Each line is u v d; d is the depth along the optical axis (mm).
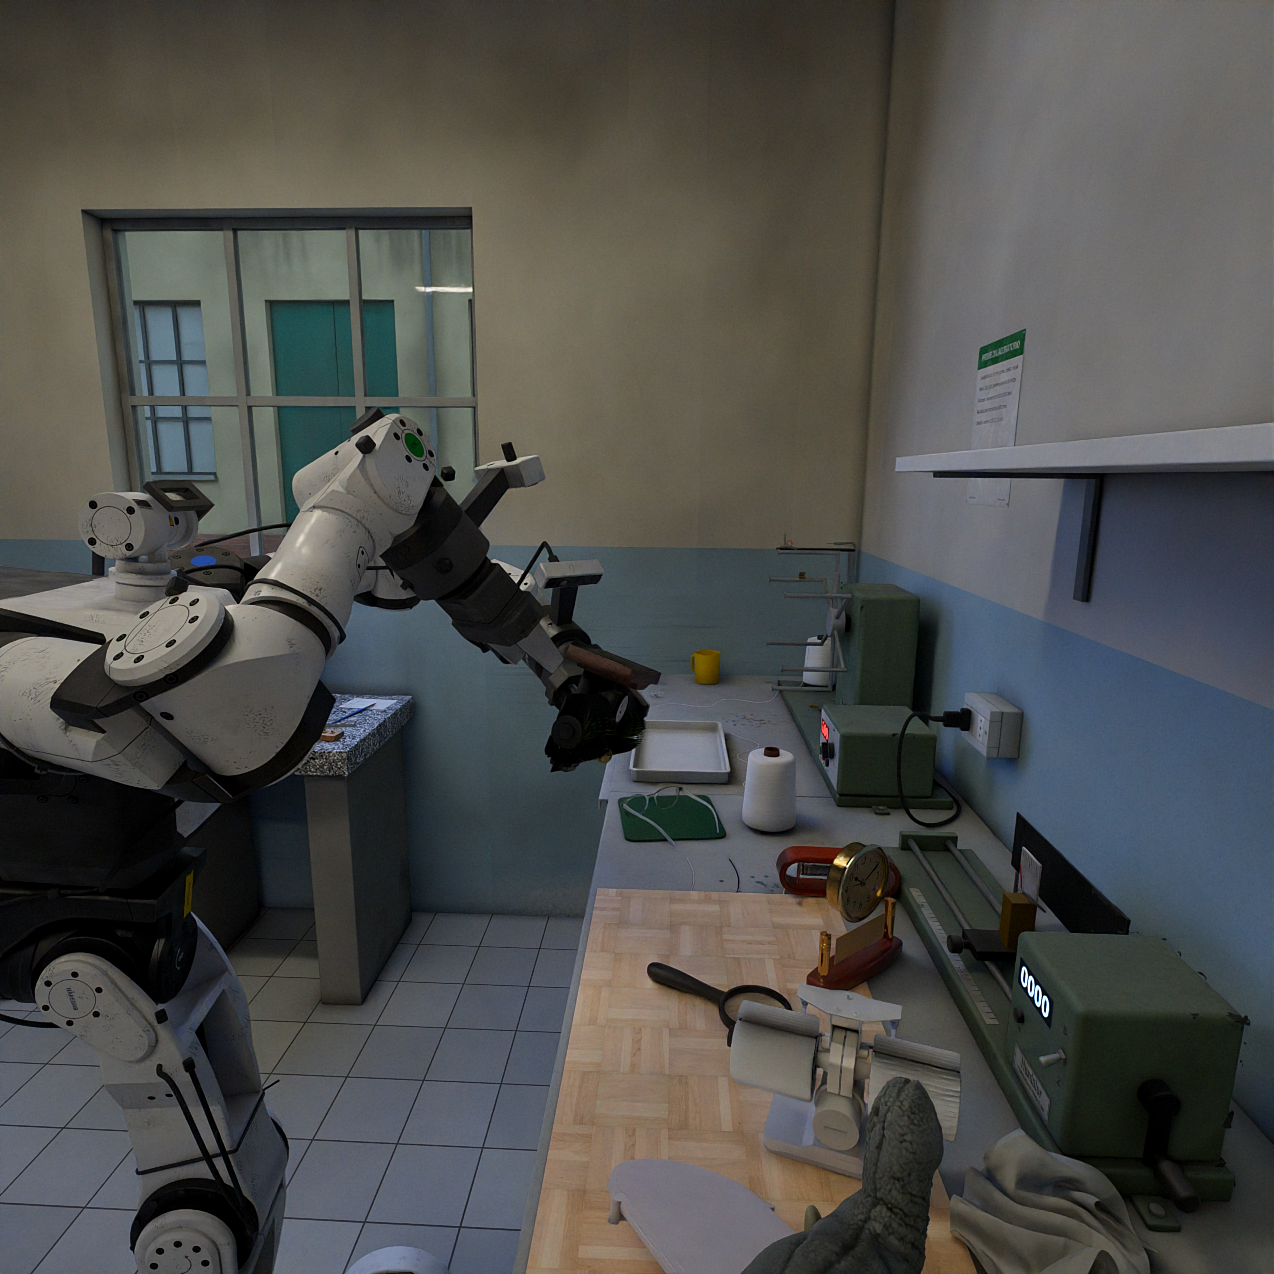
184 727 517
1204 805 881
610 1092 818
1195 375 909
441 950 2619
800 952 1063
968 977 970
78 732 517
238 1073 1040
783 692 2291
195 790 546
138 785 538
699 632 2603
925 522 1873
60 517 2630
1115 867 1054
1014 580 1380
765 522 2523
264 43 2322
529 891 2814
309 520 622
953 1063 703
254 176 2395
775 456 2482
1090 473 1099
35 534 2645
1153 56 1001
